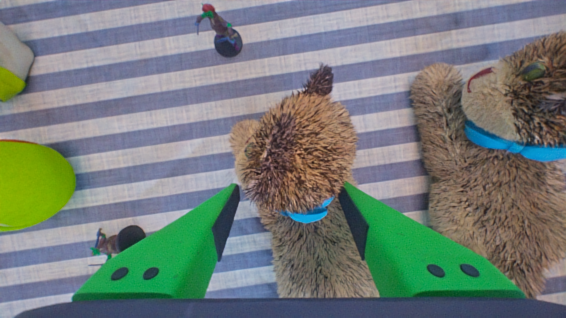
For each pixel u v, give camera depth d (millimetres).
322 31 184
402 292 62
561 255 131
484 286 57
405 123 185
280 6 183
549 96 102
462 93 153
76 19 185
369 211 95
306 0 183
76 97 187
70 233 190
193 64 185
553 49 108
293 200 106
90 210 189
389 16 183
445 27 183
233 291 191
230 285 191
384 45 184
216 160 187
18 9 185
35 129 188
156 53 185
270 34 184
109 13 184
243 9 183
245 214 189
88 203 189
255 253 190
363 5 183
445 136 159
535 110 108
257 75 185
